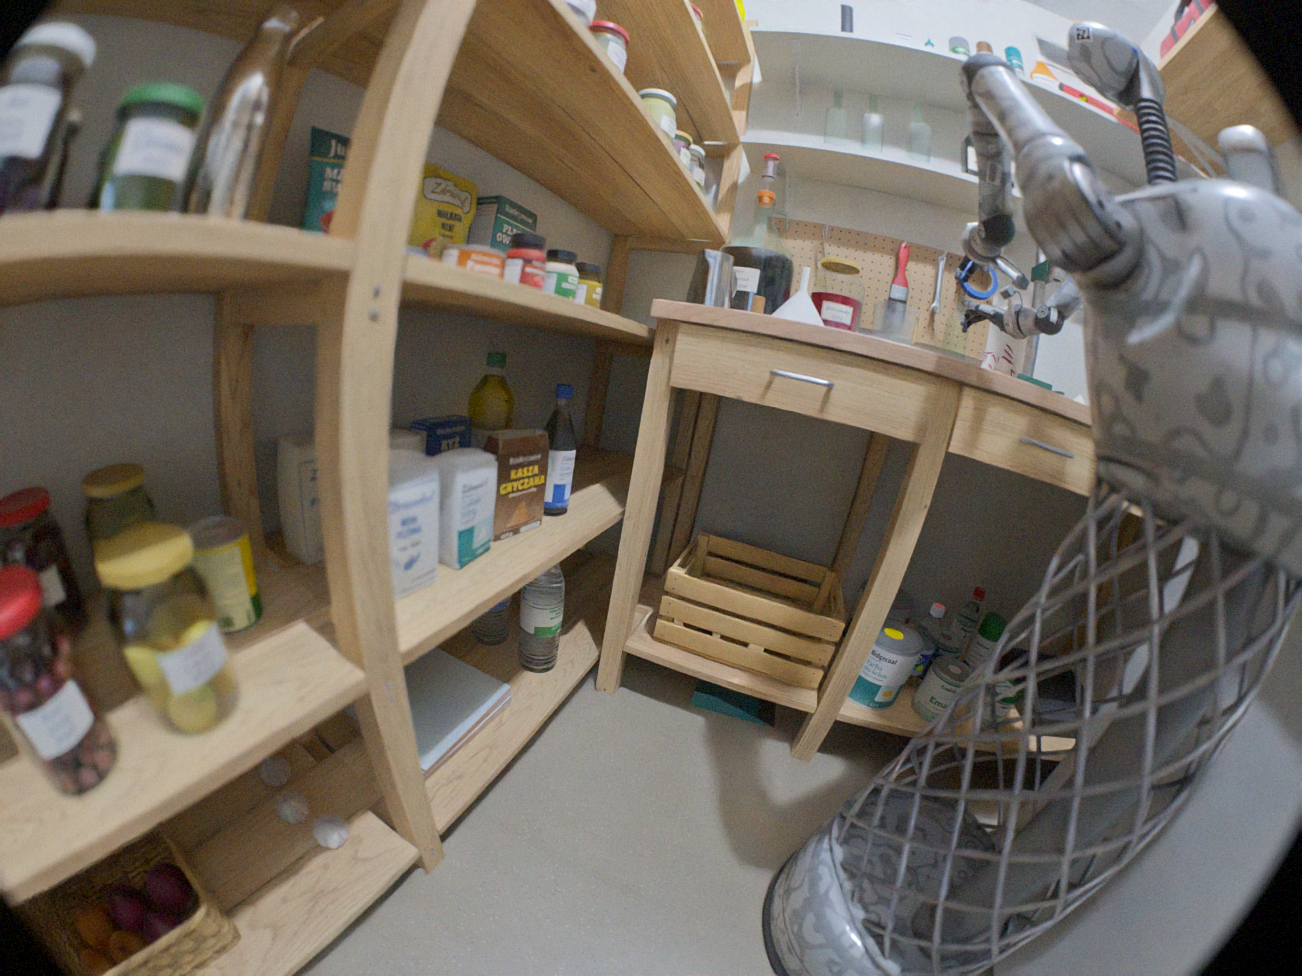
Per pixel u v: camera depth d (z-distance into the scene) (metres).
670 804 0.690
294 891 0.294
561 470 0.748
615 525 1.482
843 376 0.638
